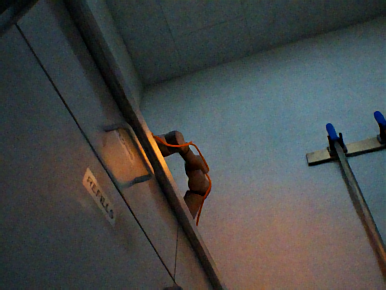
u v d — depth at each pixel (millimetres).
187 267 833
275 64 2326
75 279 438
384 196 1368
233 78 2360
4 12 467
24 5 513
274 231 1405
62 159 472
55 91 495
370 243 1249
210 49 2519
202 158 1372
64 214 448
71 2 582
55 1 554
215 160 1819
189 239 895
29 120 428
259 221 1462
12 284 346
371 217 1243
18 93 421
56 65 513
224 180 1695
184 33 2460
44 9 519
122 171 632
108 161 592
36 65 468
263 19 2397
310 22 2403
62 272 418
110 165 595
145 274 620
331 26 2415
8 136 389
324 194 1460
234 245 1414
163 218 764
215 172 1755
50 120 468
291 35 2454
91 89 597
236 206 1557
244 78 2317
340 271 1210
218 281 988
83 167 516
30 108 435
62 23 558
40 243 396
